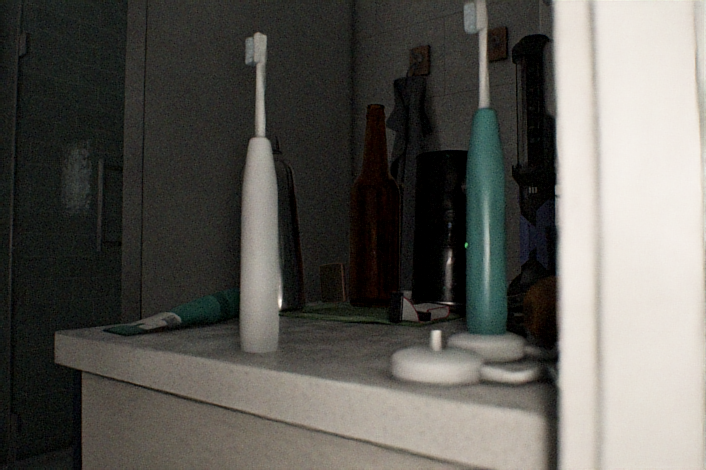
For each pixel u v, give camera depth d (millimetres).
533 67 664
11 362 1903
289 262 622
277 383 322
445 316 579
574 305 166
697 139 143
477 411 249
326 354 379
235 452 356
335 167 2093
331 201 2067
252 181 393
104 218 1483
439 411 261
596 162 165
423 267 686
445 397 264
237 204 1665
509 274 1806
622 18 154
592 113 165
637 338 150
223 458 362
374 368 333
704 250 141
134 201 1403
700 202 142
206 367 360
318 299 1988
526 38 667
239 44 1683
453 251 669
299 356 372
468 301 374
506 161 1823
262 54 407
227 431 361
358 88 2187
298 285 628
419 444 266
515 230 1798
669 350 145
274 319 395
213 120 1591
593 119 165
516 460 238
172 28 1474
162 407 402
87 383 465
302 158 1929
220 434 365
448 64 1958
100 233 1474
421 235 694
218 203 1602
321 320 574
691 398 142
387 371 324
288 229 626
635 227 151
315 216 1984
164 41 1452
